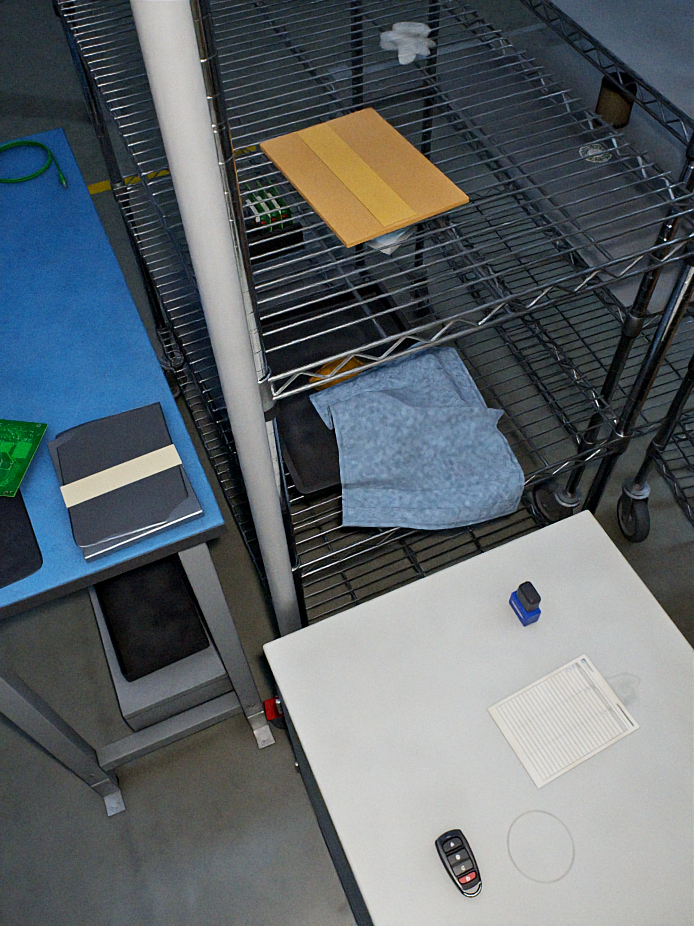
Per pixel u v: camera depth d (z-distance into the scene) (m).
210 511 0.972
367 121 1.033
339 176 0.962
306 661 0.979
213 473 2.066
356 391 1.283
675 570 1.859
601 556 1.054
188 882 1.498
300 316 1.397
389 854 0.847
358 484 1.158
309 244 1.872
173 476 0.990
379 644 0.989
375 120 1.034
